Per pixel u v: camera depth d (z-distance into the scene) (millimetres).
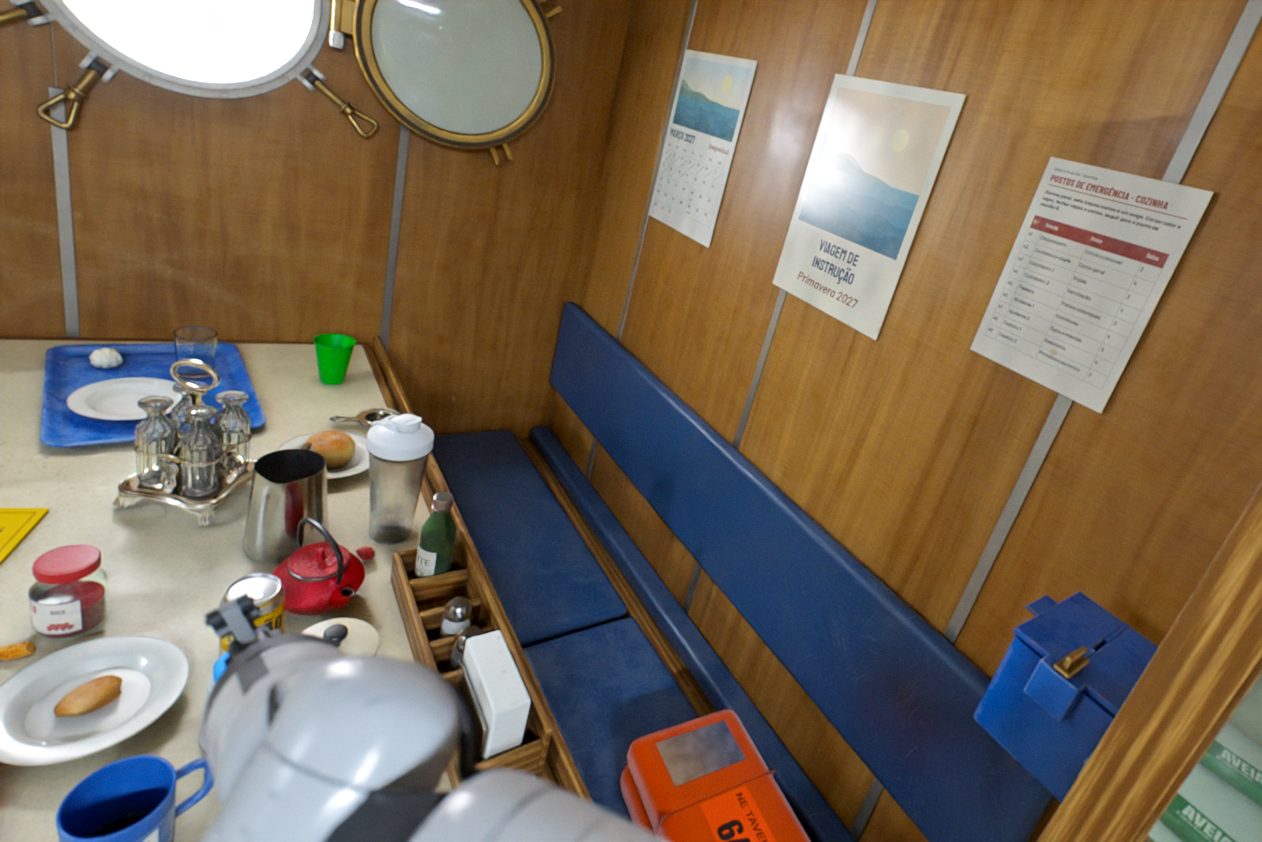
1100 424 847
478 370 1977
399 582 963
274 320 1593
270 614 785
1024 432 925
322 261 1602
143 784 628
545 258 1955
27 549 883
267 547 967
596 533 1789
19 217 1259
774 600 1262
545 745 784
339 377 1492
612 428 1772
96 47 1219
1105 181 840
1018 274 929
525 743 822
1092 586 854
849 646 1114
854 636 1106
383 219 1645
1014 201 939
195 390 999
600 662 1347
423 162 1645
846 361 1184
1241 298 733
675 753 1072
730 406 1446
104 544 925
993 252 964
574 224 1965
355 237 1624
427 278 1771
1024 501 925
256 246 1508
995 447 959
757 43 1381
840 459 1194
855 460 1166
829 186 1213
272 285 1560
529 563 1558
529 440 2170
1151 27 804
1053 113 897
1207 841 542
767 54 1356
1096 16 854
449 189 1709
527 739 819
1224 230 745
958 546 1006
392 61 1465
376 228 1644
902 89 1086
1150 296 799
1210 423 755
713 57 1494
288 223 1527
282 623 815
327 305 1650
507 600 1431
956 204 1012
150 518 992
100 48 1222
